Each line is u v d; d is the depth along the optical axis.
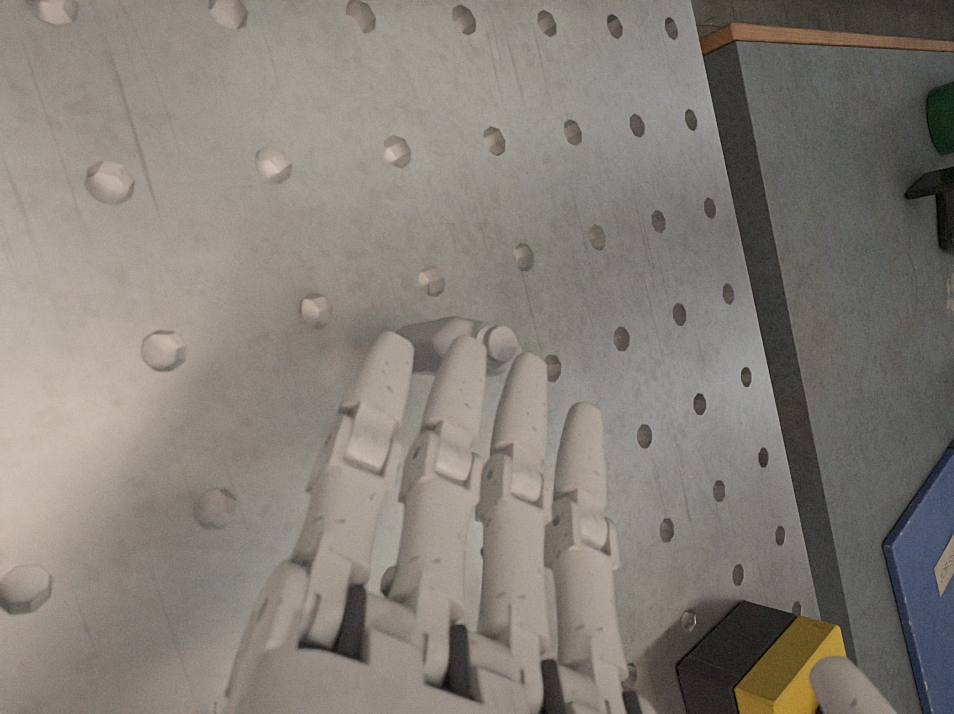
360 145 0.240
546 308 0.293
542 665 0.119
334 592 0.105
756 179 0.475
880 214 0.594
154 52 0.199
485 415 0.268
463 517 0.134
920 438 0.617
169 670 0.191
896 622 0.559
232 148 0.212
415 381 0.248
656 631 0.324
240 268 0.211
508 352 0.196
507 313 0.278
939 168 0.696
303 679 0.087
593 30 0.324
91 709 0.179
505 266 0.279
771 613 0.352
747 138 0.472
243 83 0.215
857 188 0.567
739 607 0.364
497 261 0.277
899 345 0.601
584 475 0.164
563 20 0.312
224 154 0.210
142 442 0.190
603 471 0.169
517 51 0.292
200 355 0.202
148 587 0.189
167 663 0.191
